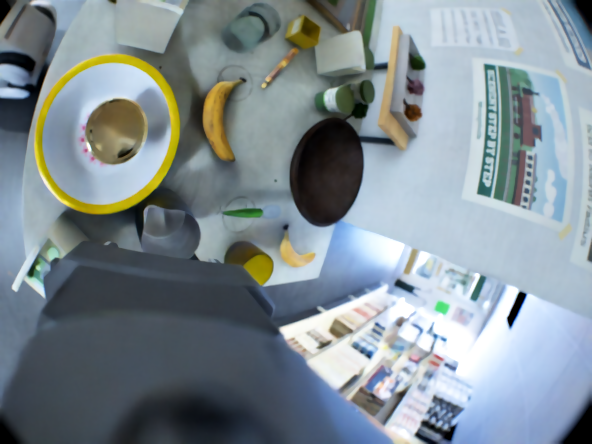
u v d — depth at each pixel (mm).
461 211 392
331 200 549
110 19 154
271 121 408
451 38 372
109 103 170
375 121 581
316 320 2044
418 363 1711
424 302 3981
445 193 425
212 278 90
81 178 204
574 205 162
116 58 168
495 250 320
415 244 471
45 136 138
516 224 287
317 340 1868
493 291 2779
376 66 554
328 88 479
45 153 144
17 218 451
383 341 2303
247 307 77
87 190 208
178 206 240
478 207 361
